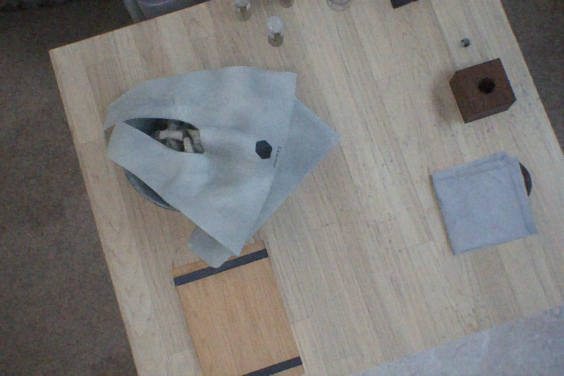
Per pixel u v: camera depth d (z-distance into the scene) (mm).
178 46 1144
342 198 1094
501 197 1084
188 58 1140
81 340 1805
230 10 1154
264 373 1028
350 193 1095
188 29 1149
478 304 1061
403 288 1067
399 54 1137
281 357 1040
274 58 1138
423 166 1101
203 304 1056
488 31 1142
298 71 1133
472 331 1053
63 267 1840
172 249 1082
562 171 1097
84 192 1877
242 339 1046
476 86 1073
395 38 1142
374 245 1079
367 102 1122
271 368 1029
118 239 1086
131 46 1145
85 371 1790
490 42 1138
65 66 1140
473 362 1044
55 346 1803
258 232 1085
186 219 1090
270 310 1053
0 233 1859
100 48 1145
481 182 1089
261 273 1063
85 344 1803
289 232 1085
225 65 1137
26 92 1932
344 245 1080
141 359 1052
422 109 1119
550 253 1074
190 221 1090
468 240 1071
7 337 1809
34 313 1819
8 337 1808
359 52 1138
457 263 1073
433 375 1041
